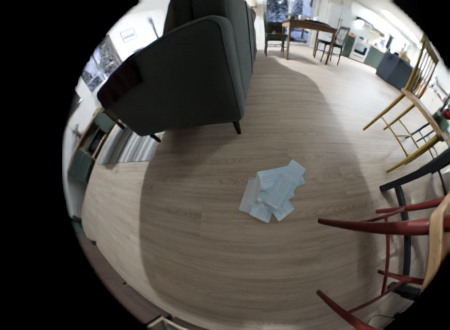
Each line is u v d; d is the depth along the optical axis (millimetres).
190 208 467
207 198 494
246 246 396
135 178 533
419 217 337
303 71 1247
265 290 300
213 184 528
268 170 531
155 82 256
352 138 664
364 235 380
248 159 593
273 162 582
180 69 250
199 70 272
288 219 449
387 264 167
